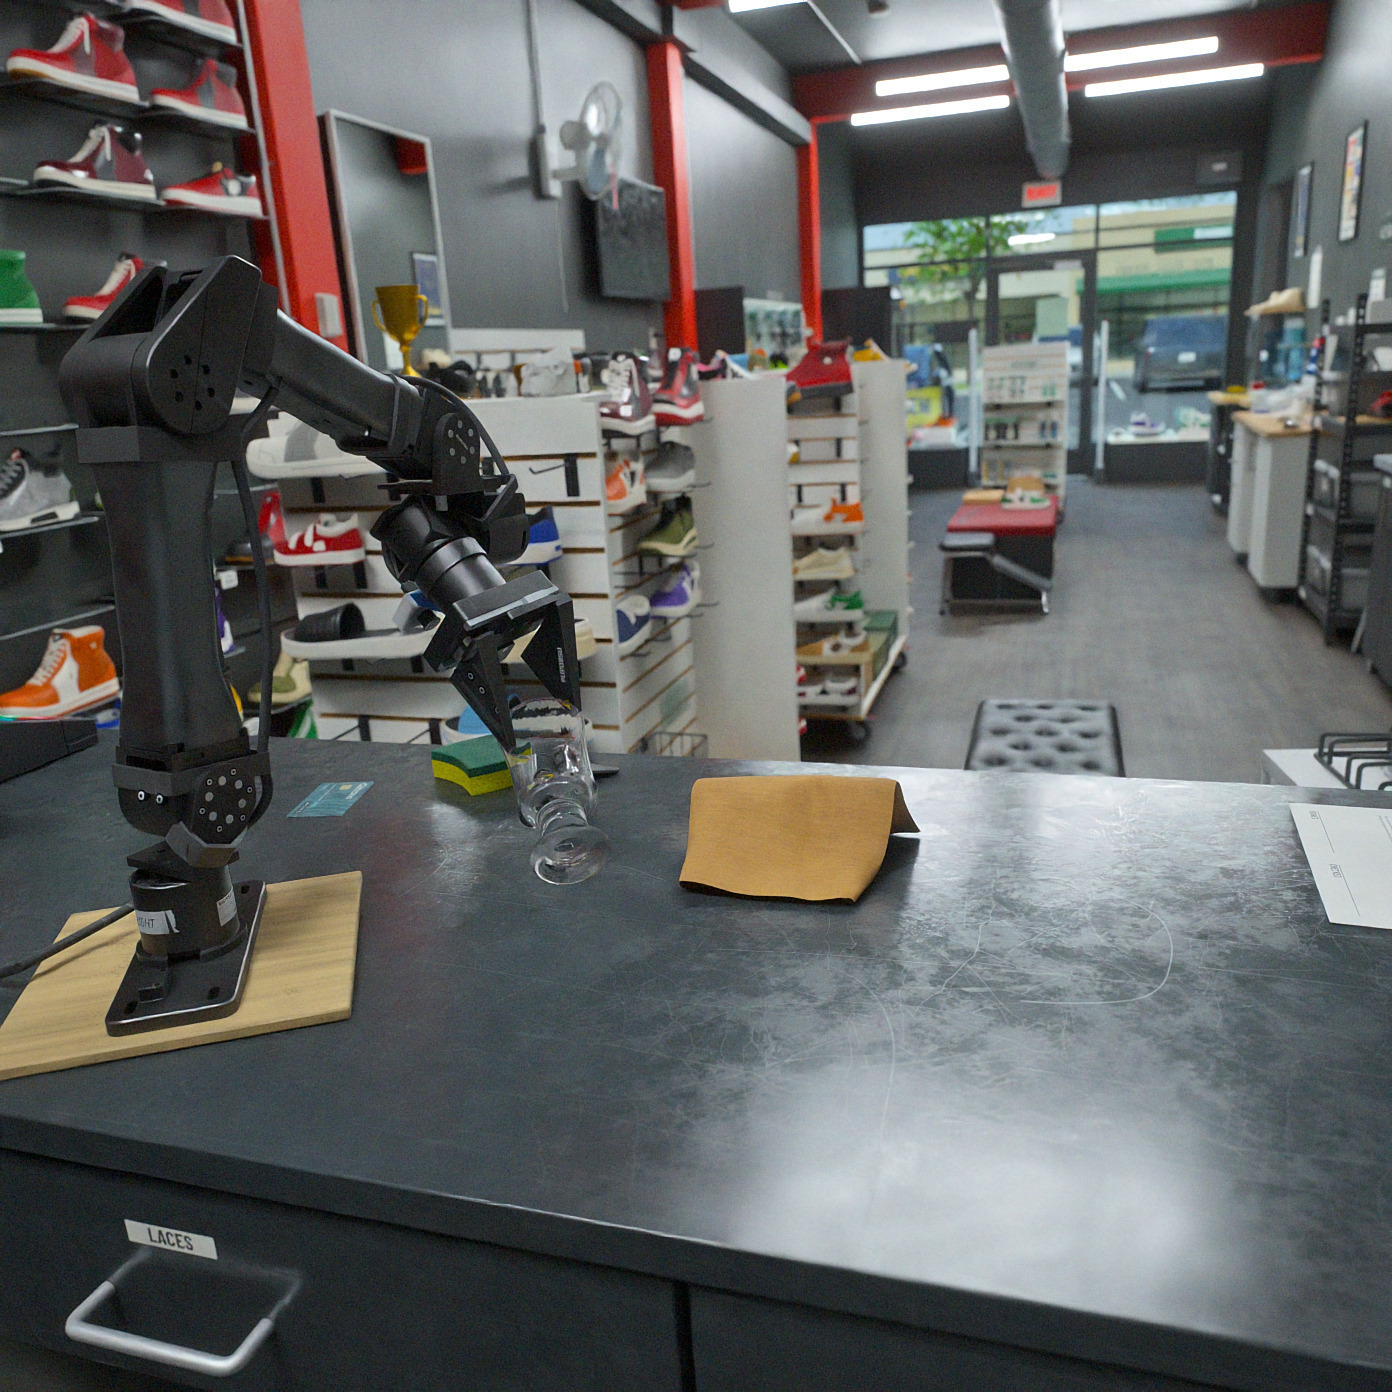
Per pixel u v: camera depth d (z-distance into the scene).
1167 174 10.792
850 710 4.198
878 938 0.774
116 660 2.809
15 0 2.490
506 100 4.607
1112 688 4.817
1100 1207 0.523
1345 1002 0.668
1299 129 8.841
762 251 8.360
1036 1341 0.479
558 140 5.072
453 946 0.799
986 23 7.935
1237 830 0.904
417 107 3.997
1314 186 8.193
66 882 0.945
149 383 0.675
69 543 2.667
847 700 4.092
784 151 8.881
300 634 1.976
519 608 0.912
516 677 1.995
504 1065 0.659
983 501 7.250
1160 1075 0.613
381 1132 0.607
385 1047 0.684
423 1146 0.594
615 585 2.671
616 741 1.971
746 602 3.138
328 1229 0.596
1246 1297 0.470
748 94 7.428
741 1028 0.680
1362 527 5.058
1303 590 5.761
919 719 4.575
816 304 9.571
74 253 2.655
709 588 3.159
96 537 2.740
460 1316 0.585
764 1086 0.625
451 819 1.028
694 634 3.212
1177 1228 0.508
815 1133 0.585
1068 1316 0.471
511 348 4.671
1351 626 5.185
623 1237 0.531
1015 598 6.549
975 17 7.771
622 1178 0.561
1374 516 5.112
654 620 2.925
